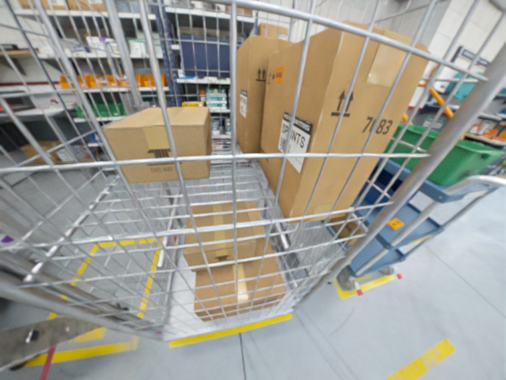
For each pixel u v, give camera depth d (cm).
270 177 38.0
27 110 133.0
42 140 179.7
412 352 70.8
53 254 21.0
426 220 82.6
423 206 184.5
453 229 151.6
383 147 21.8
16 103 129.7
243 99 43.8
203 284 60.3
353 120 18.0
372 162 23.4
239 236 62.5
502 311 85.2
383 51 13.5
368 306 90.3
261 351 71.6
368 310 88.4
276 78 28.7
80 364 59.8
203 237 60.6
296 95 10.8
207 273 64.2
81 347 64.5
